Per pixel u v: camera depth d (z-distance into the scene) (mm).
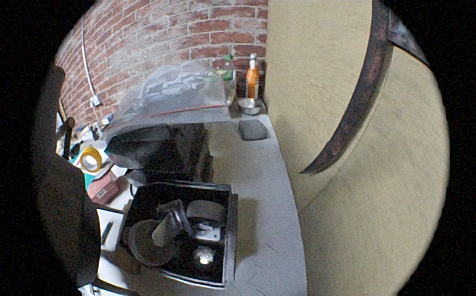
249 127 418
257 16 357
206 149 245
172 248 96
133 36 329
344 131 96
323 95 157
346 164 119
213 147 385
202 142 197
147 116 85
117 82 512
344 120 93
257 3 298
